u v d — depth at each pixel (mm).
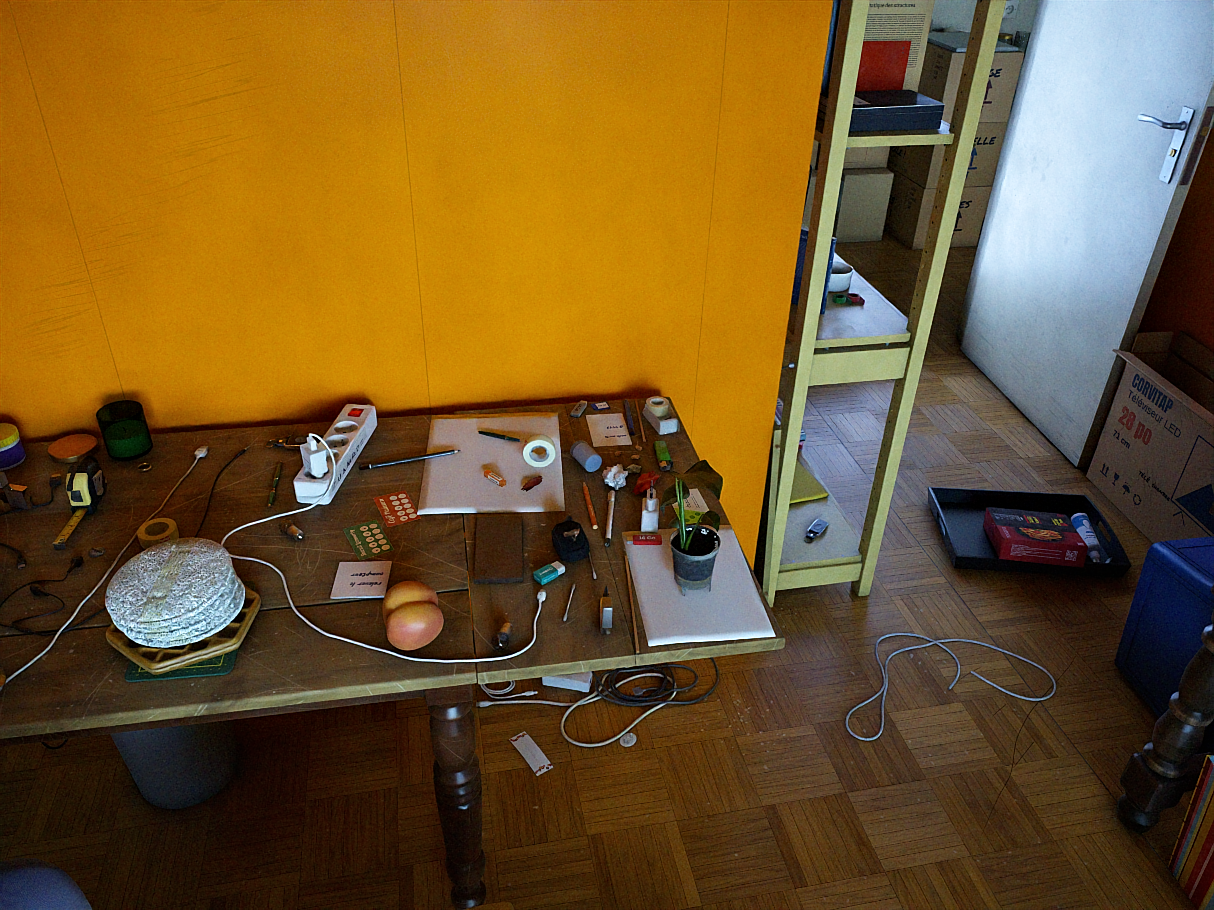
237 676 1199
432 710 1379
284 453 1633
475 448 1659
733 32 1539
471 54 1477
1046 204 3056
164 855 1782
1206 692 1647
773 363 1903
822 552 2401
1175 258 2708
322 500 1504
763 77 1589
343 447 1580
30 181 1448
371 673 1208
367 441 1671
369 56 1450
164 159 1470
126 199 1490
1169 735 1726
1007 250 3296
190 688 1180
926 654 2275
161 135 1450
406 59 1462
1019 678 2215
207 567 1217
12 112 1393
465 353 1753
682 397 1903
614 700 2119
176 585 1190
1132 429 2720
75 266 1529
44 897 909
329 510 1498
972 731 2078
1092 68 2796
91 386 1642
